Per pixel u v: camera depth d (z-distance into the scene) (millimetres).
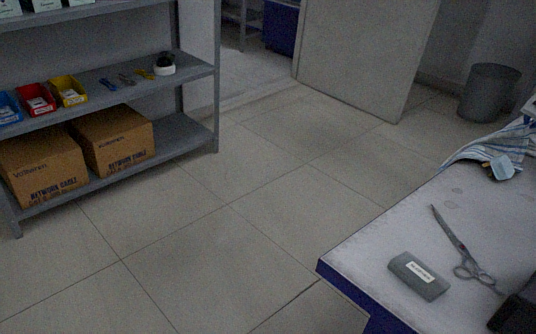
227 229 1814
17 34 1704
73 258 1683
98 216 1893
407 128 2529
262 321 1436
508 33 2500
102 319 1448
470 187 823
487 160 862
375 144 2381
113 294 1535
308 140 2425
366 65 2558
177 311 1472
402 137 2442
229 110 2749
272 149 2347
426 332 562
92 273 1617
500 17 2501
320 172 2160
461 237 709
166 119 2401
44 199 1790
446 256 674
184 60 2078
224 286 1561
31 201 1754
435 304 598
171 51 2188
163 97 2360
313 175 2139
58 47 1837
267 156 2288
